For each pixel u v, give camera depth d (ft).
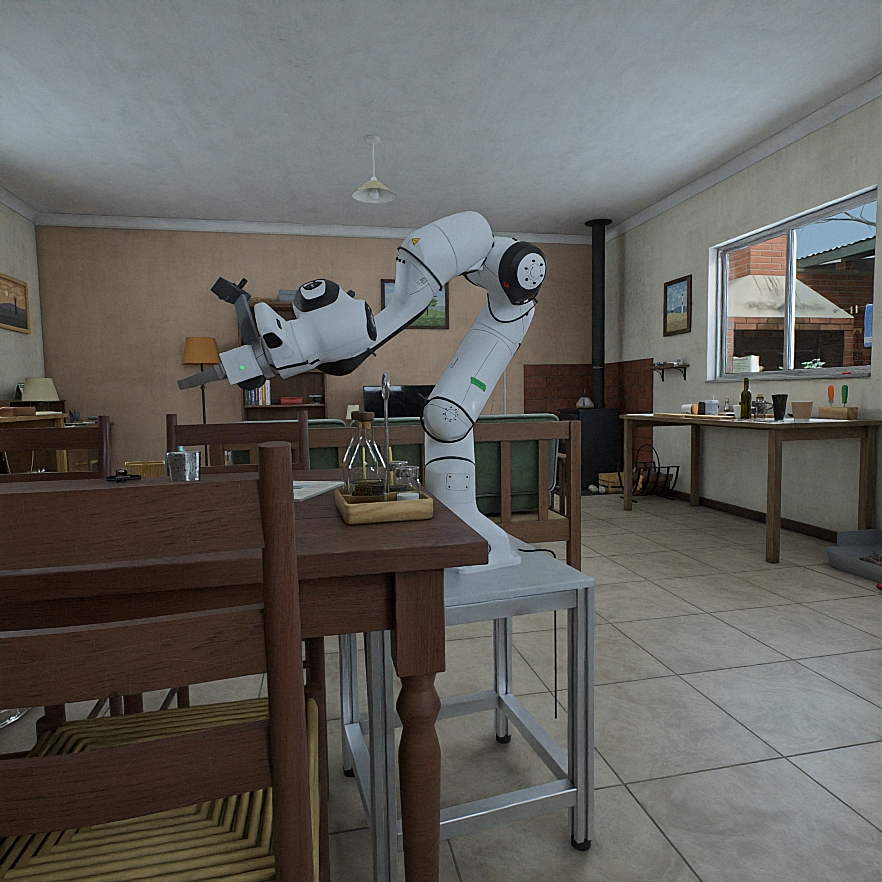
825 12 8.416
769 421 10.315
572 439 9.505
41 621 2.320
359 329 3.104
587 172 14.357
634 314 18.511
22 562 1.479
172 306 17.714
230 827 2.179
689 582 9.340
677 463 16.553
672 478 16.810
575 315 20.411
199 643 1.667
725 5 8.222
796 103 11.086
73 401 17.332
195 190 15.095
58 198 15.501
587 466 18.256
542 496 9.542
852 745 5.010
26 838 2.157
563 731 5.290
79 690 1.581
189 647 1.659
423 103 10.823
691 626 7.595
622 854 3.870
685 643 7.087
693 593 8.831
